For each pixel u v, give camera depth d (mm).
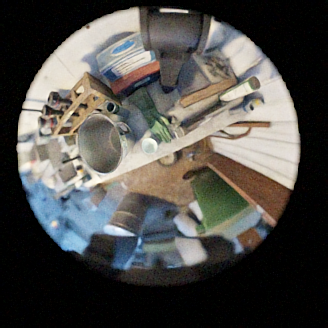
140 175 1565
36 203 1057
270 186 285
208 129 420
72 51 141
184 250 58
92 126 305
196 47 69
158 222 1832
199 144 1381
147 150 450
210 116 327
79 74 273
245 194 408
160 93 403
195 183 1176
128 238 64
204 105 398
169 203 1660
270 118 250
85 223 2399
